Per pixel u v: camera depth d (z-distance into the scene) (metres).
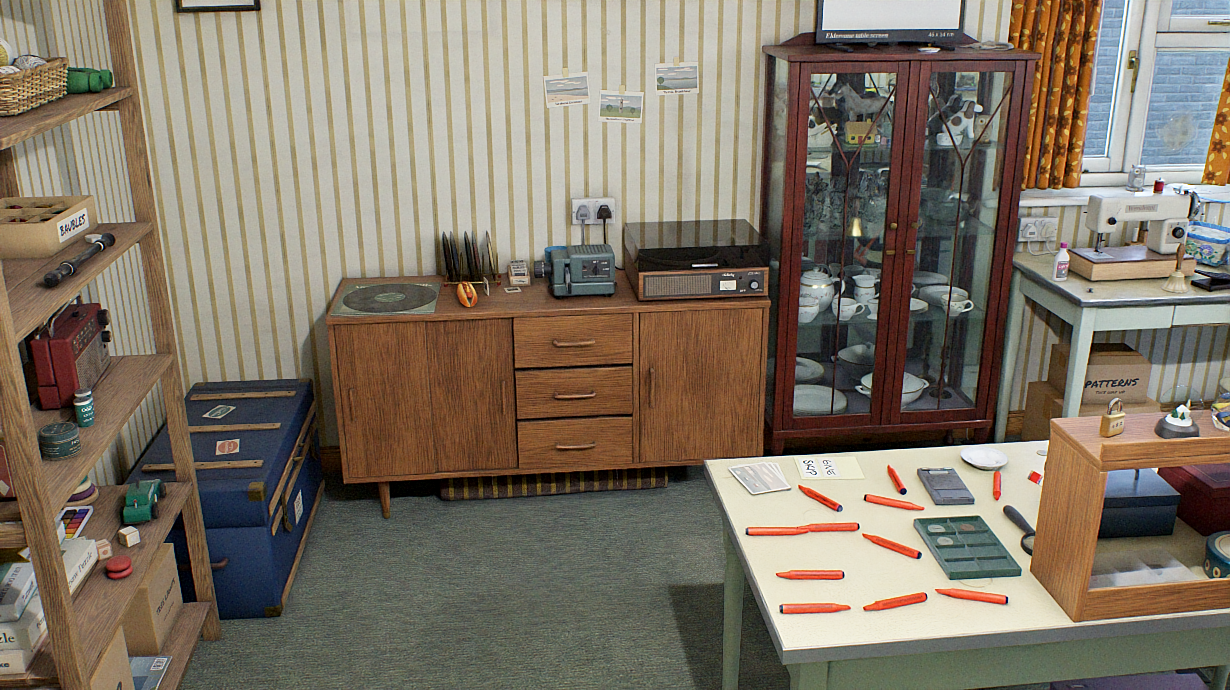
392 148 3.623
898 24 3.477
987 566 1.955
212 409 3.481
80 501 2.703
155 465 3.085
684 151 3.736
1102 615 1.798
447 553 3.448
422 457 3.534
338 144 3.599
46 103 2.205
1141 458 1.698
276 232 3.676
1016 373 4.175
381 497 3.628
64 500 2.006
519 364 3.456
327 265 3.734
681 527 3.596
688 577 3.310
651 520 3.641
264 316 3.771
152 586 2.706
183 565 2.992
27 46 2.784
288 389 3.636
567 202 3.752
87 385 2.429
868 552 2.015
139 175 2.557
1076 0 3.749
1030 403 4.027
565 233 3.789
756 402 3.596
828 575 1.923
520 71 3.583
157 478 3.026
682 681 2.839
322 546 3.489
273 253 3.699
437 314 3.367
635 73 3.627
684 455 3.634
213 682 2.836
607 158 3.715
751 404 3.597
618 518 3.655
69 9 3.075
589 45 3.579
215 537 3.008
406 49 3.519
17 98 2.045
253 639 3.016
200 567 2.927
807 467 2.339
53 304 1.996
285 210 3.654
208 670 2.884
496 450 3.565
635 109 3.667
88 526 2.613
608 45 3.586
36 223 2.270
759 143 3.755
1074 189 4.053
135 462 3.490
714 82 3.666
